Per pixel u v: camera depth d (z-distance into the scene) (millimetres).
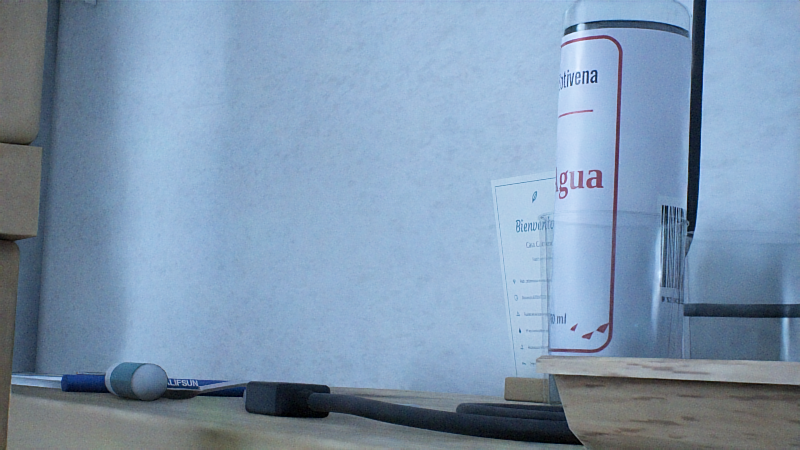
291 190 1627
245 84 1762
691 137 965
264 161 1696
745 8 1017
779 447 285
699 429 304
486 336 1264
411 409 444
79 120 2324
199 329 1824
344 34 1546
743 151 1007
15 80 448
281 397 512
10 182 445
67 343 2282
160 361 1930
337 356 1499
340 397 489
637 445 324
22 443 610
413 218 1389
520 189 1032
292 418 501
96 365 2153
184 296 1876
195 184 1875
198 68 1899
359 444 364
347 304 1490
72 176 2332
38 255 2435
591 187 870
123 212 2106
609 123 869
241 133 1761
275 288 1642
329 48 1574
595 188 869
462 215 1314
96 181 2225
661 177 869
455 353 1305
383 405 457
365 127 1488
